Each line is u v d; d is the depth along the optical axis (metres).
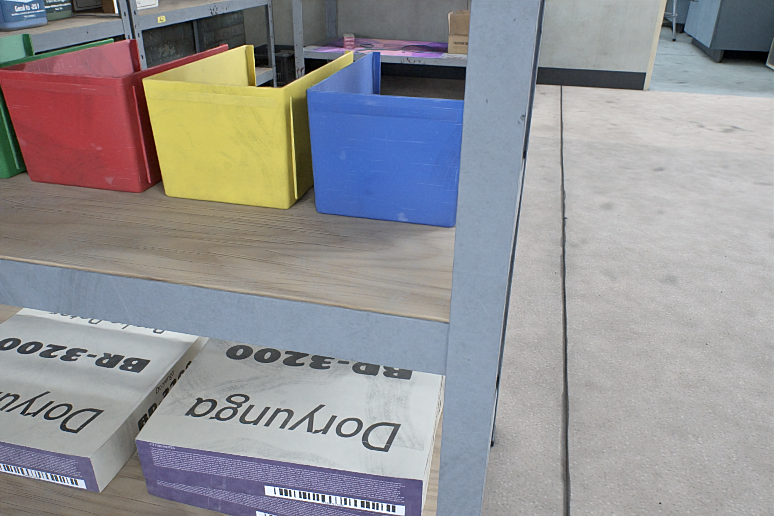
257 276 0.509
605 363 1.230
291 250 0.552
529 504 0.920
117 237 0.572
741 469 0.985
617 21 3.404
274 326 0.493
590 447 1.025
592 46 3.491
